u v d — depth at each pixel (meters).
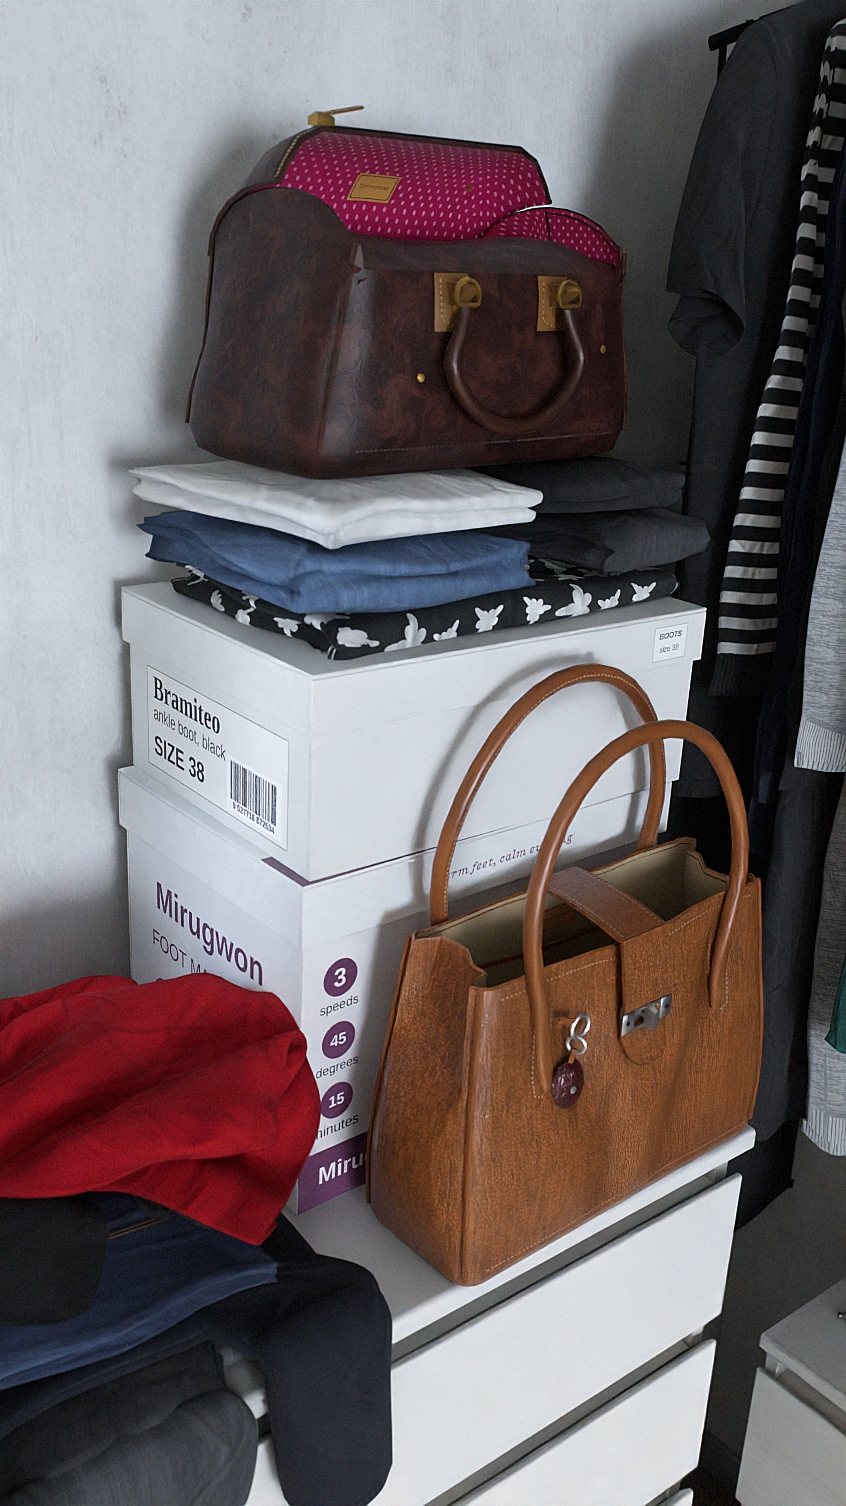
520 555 0.994
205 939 1.073
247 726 0.977
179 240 1.061
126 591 1.080
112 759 1.161
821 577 1.116
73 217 1.005
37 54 0.956
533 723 1.037
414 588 0.918
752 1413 1.535
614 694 1.083
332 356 0.902
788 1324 1.518
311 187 1.011
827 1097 1.346
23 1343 0.823
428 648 0.964
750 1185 1.757
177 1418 0.835
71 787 1.145
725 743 1.316
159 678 1.071
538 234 1.088
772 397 1.169
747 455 1.214
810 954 1.312
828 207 1.099
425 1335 1.017
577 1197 1.016
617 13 1.256
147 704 1.096
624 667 1.074
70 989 1.033
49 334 1.020
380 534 0.918
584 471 1.066
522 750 1.038
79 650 1.112
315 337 0.902
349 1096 1.038
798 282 1.138
